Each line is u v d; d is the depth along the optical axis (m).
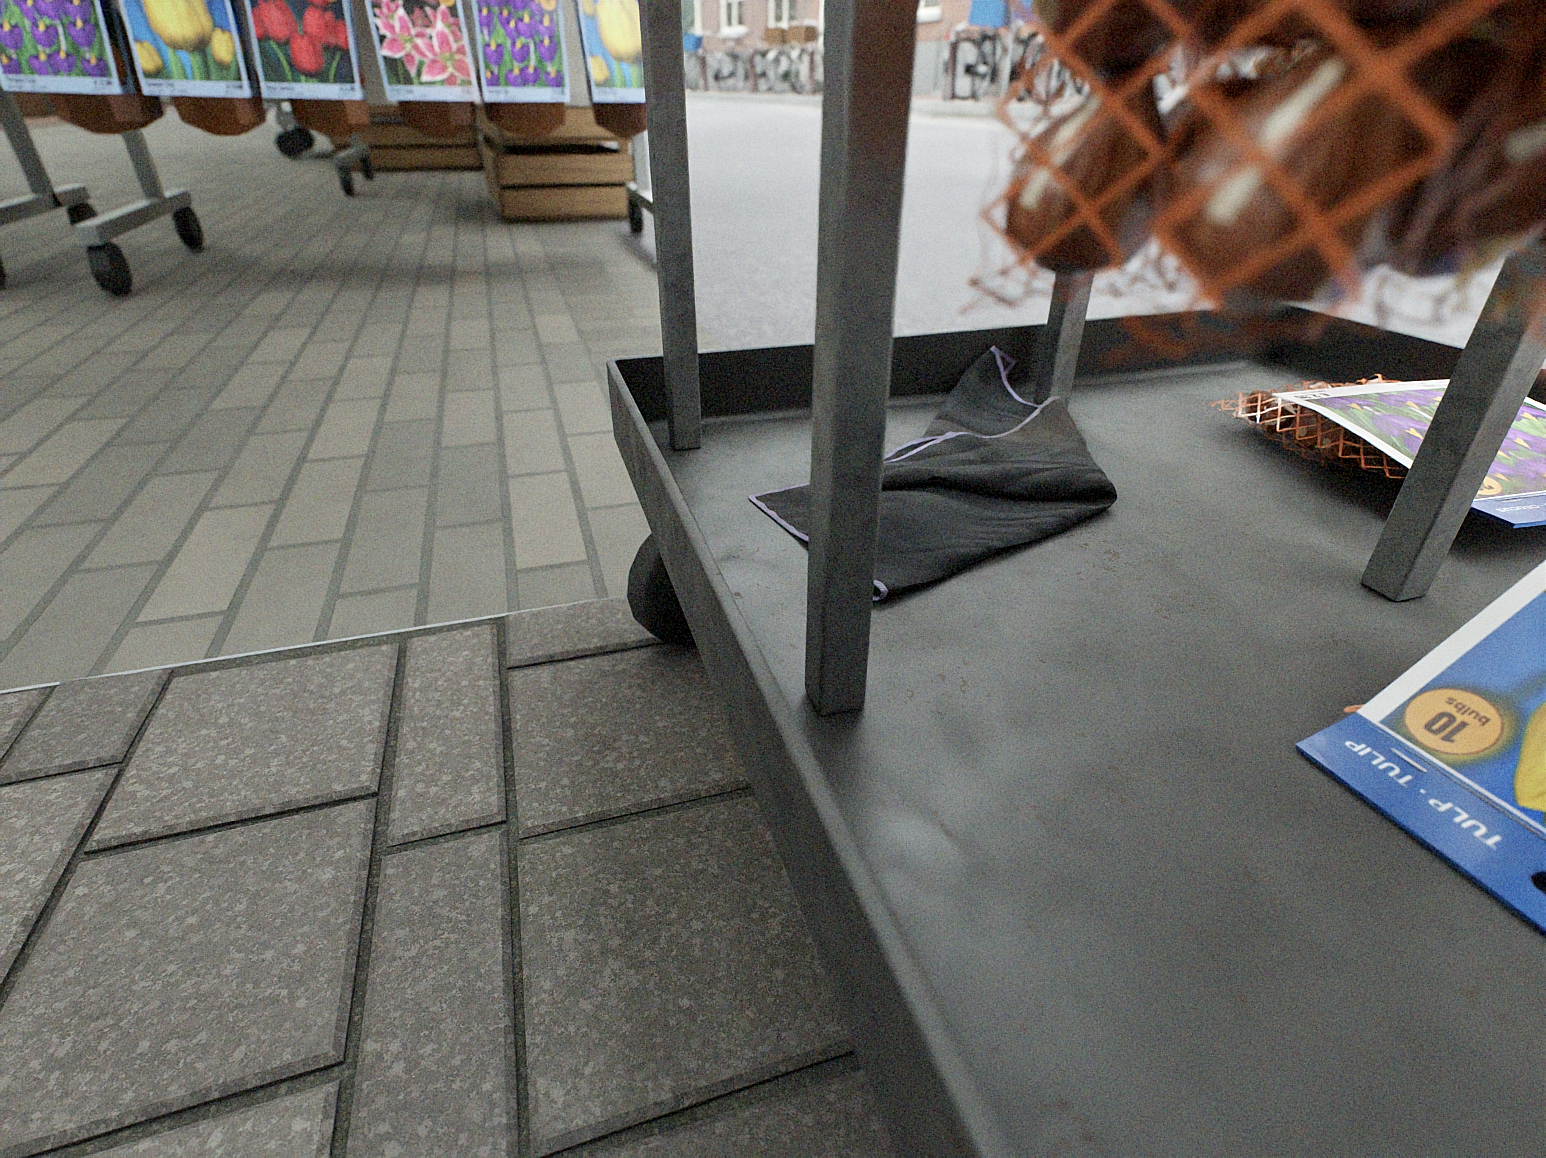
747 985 0.385
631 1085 0.347
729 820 0.471
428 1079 0.349
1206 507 0.489
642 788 0.492
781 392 0.617
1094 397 0.661
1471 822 0.274
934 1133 0.169
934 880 0.260
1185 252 0.122
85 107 1.398
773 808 0.268
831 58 0.222
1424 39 0.096
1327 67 0.110
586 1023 0.369
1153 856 0.269
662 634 0.583
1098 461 0.549
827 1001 0.378
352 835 0.460
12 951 0.405
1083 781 0.297
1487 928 0.248
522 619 0.645
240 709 0.552
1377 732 0.307
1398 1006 0.227
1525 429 0.501
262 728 0.536
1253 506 0.491
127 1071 0.355
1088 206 0.151
